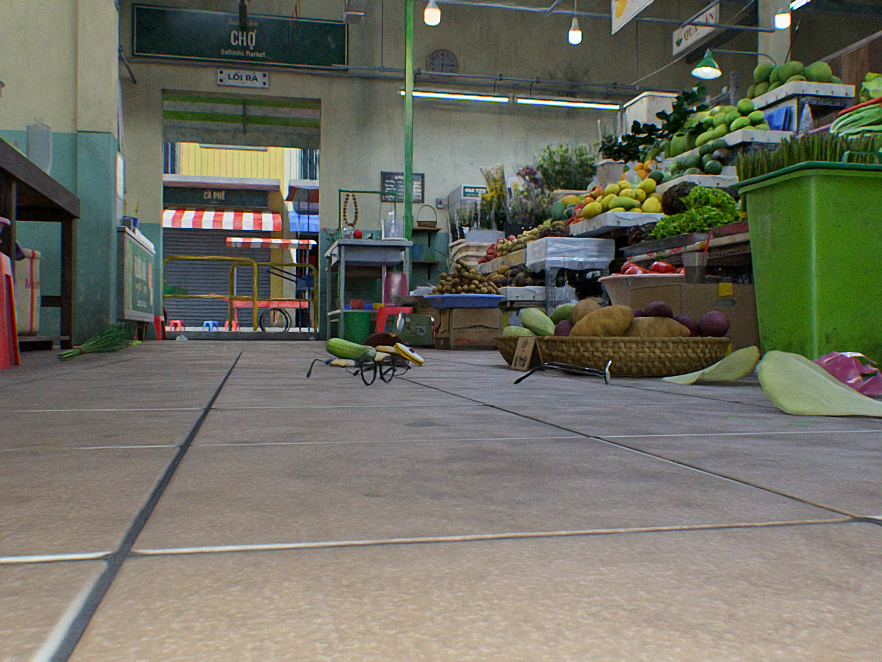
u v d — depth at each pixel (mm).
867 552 309
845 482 458
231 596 253
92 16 5051
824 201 1671
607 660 205
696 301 2793
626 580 272
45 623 231
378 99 9750
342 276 5673
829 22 11007
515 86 10046
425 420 781
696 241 3386
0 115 4988
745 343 2831
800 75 4685
